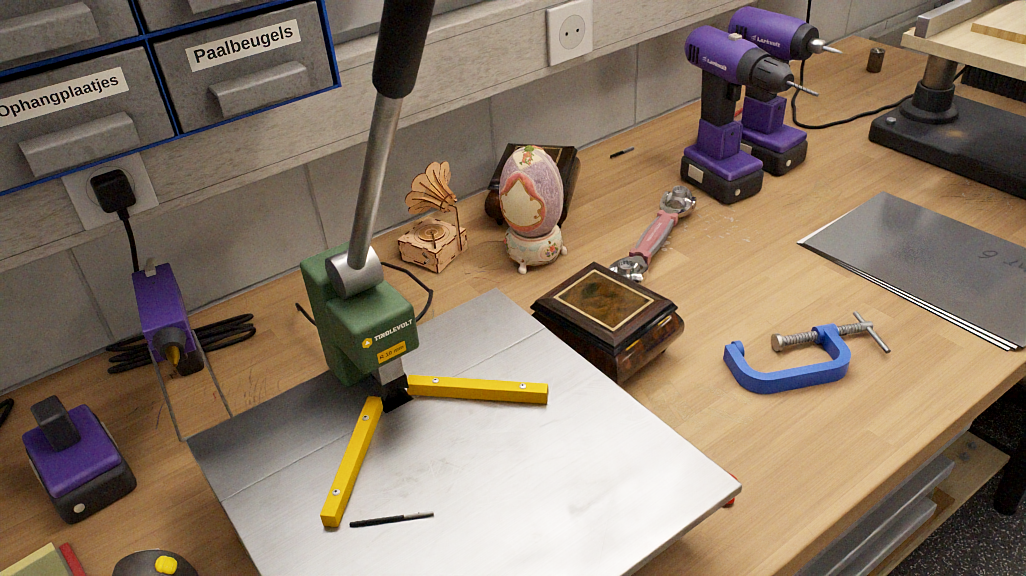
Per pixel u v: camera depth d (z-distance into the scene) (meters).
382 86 0.500
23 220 0.863
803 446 0.847
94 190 0.865
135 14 0.698
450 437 0.774
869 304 1.023
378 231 1.224
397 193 1.211
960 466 1.706
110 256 0.993
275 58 0.785
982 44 1.071
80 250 0.967
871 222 1.153
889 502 1.028
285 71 0.775
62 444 0.826
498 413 0.795
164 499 0.842
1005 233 1.127
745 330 0.998
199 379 0.987
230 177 0.982
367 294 0.764
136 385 0.986
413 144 1.187
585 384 0.820
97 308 1.014
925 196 1.214
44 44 0.639
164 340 0.819
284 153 1.010
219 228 1.063
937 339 0.964
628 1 1.237
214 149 0.953
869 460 0.827
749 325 1.005
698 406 0.901
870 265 1.073
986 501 1.832
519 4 1.119
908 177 1.261
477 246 1.181
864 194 1.229
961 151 1.248
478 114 1.233
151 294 0.871
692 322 1.016
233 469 0.758
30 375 1.003
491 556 0.666
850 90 1.521
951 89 1.307
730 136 1.209
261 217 1.093
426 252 1.123
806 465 0.827
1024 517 1.793
